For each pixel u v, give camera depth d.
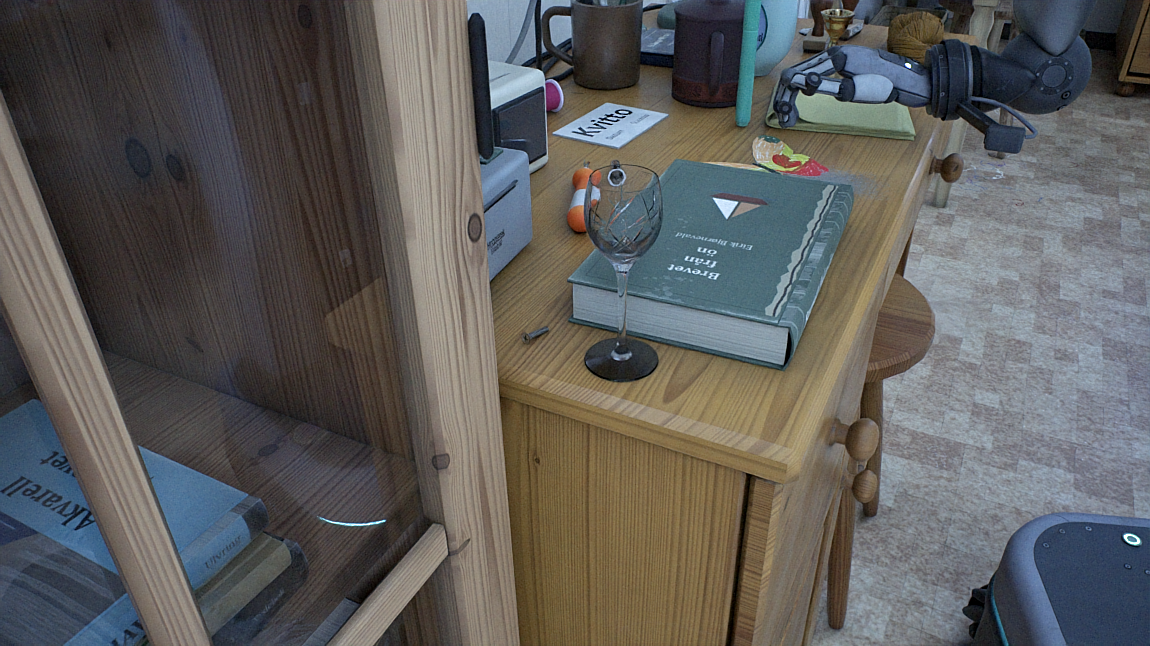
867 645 1.209
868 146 0.809
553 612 0.631
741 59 0.821
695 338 0.527
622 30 0.920
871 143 0.815
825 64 0.708
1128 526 1.063
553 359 0.522
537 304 0.576
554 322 0.557
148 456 0.387
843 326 0.550
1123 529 1.059
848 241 0.648
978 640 1.106
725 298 0.519
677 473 0.504
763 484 0.481
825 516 0.803
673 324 0.528
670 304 0.521
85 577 0.329
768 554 0.508
